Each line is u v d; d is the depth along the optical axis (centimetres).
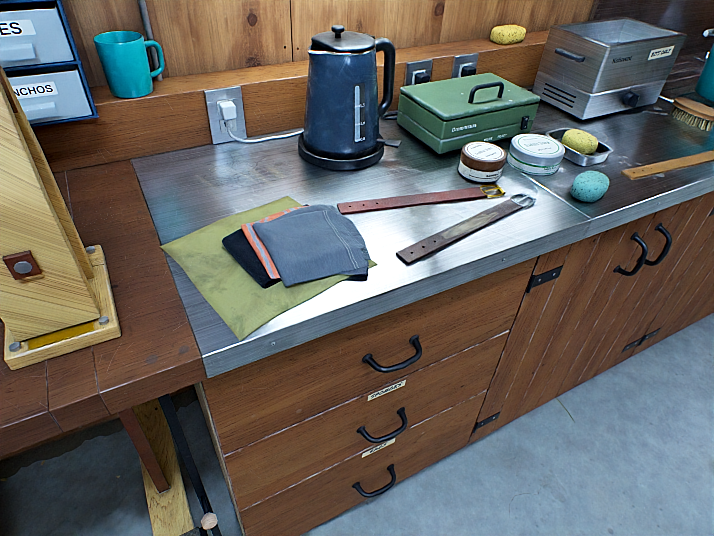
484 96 101.7
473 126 98.4
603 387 165.8
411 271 71.2
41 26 69.8
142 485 133.8
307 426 85.5
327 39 84.4
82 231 75.3
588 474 141.6
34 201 45.7
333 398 84.0
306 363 73.8
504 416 134.8
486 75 111.9
